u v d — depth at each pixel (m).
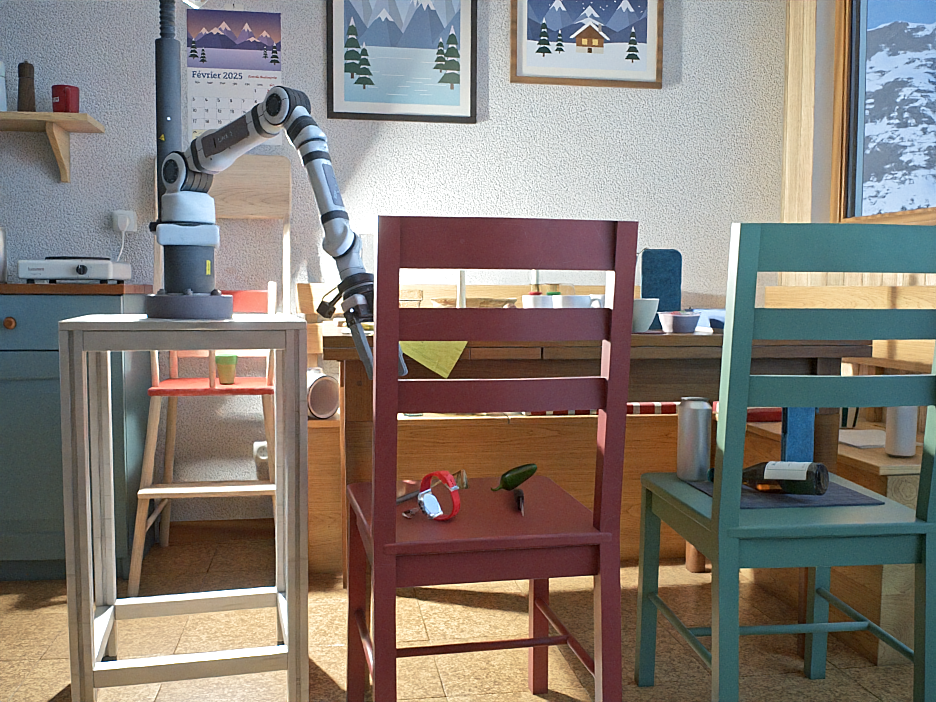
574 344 1.827
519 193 3.050
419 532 1.415
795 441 1.788
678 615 2.315
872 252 1.396
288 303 2.821
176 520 2.954
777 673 1.963
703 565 2.667
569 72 3.035
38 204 2.815
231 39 2.865
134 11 2.815
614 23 3.046
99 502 1.949
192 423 2.939
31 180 2.806
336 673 1.954
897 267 1.405
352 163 2.955
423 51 2.954
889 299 2.499
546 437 2.715
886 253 1.399
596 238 1.345
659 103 3.102
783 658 2.044
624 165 3.099
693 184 3.143
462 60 2.976
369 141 2.959
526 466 1.702
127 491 2.548
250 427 2.969
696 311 2.060
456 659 2.031
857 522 1.495
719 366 1.947
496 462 2.696
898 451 2.045
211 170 1.750
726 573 1.466
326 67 2.920
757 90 3.154
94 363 1.925
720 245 3.176
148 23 2.825
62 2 2.780
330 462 2.618
